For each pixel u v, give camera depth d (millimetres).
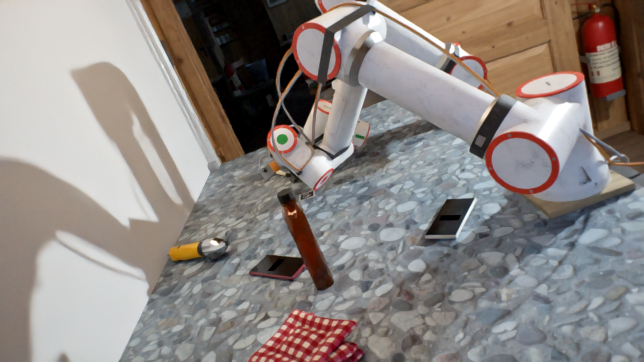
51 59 1151
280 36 9221
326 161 1222
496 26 2268
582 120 816
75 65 1254
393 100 867
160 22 2341
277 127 1217
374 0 1262
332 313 857
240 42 9850
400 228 1038
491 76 2369
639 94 2459
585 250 764
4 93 938
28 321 786
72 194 1031
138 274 1173
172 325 1024
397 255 948
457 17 2272
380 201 1193
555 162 717
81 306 926
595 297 671
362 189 1300
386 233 1041
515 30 2269
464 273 822
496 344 660
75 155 1098
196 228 1499
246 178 1780
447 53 885
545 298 703
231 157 2616
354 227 1120
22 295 794
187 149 1870
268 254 1157
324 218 1223
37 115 1015
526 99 845
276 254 1142
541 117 755
